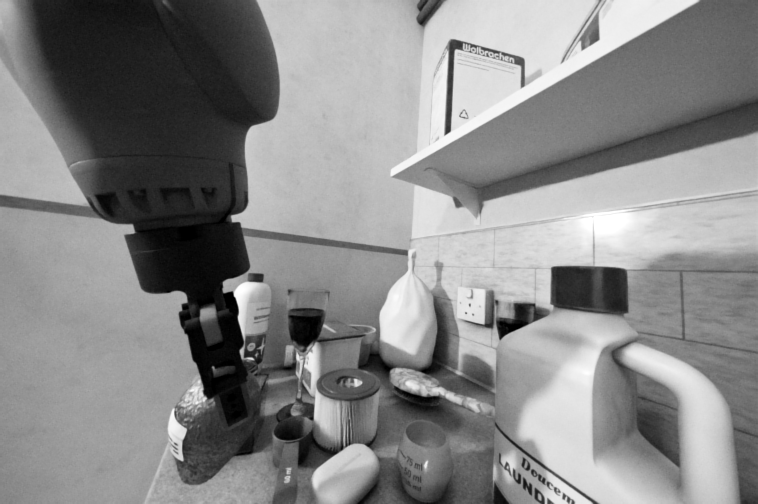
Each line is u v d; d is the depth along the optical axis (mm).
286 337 662
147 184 147
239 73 149
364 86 829
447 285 722
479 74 509
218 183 173
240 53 145
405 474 279
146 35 128
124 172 142
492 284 595
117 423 484
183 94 148
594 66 275
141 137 142
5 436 413
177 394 535
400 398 501
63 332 452
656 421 348
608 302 200
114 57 127
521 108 350
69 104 131
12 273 423
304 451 318
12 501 414
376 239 832
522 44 605
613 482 169
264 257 641
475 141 442
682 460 164
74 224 464
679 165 362
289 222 678
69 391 453
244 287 534
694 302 331
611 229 414
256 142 641
